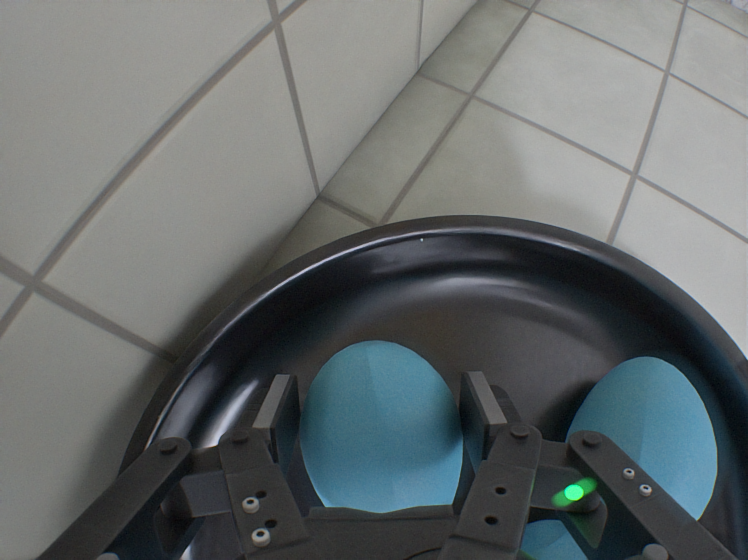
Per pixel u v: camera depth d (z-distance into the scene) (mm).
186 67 116
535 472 99
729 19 306
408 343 204
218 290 194
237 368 188
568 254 186
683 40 291
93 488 171
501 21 294
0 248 90
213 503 109
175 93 117
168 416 162
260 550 71
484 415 125
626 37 290
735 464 164
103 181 110
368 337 205
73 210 106
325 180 236
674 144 251
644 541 76
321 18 158
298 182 211
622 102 264
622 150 248
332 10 161
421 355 201
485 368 198
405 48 238
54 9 74
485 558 66
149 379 176
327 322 204
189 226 154
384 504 132
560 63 277
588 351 200
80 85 90
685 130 255
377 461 131
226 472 100
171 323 173
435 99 265
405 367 148
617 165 244
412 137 254
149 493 91
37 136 86
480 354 201
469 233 187
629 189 238
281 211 210
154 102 112
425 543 80
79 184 103
